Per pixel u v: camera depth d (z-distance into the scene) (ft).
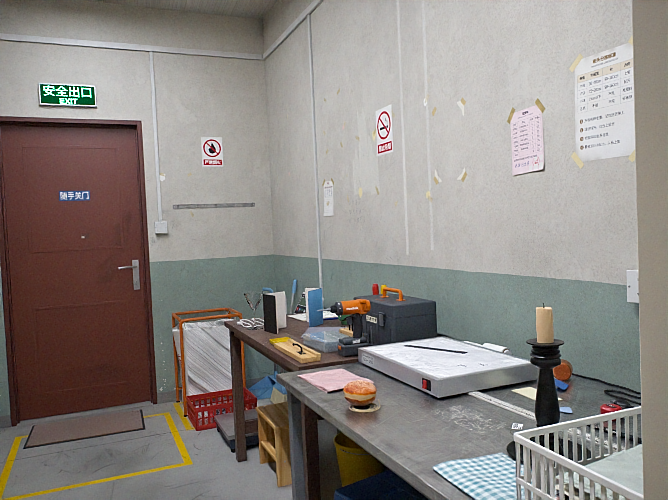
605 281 5.319
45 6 12.667
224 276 14.361
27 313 12.868
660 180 0.757
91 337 13.405
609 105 5.166
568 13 5.542
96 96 13.112
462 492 3.316
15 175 12.725
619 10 5.021
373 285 9.171
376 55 9.156
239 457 10.059
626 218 5.074
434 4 7.599
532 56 6.013
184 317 13.988
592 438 3.070
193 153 14.003
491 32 6.586
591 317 5.493
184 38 13.868
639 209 0.788
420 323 7.258
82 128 13.248
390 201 9.002
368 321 7.745
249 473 9.571
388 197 9.055
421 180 8.137
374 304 7.551
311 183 12.112
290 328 9.088
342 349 6.907
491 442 4.045
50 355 13.068
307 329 8.929
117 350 13.637
